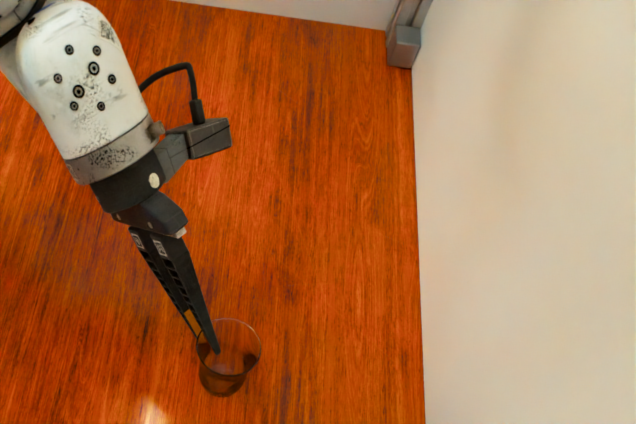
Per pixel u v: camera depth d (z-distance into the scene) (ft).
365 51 2.706
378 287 2.204
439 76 2.303
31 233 2.202
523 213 1.543
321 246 2.261
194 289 1.615
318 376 2.045
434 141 2.264
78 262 2.165
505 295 1.580
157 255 1.654
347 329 2.125
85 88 1.226
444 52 2.283
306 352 2.078
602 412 1.151
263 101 2.542
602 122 1.268
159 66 2.586
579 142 1.341
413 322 2.154
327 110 2.545
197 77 2.574
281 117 2.512
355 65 2.665
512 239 1.582
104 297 2.114
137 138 1.327
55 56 1.185
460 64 2.106
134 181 1.392
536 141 1.526
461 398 1.757
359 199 2.363
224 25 2.715
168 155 1.468
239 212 2.301
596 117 1.291
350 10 2.702
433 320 2.046
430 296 2.101
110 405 1.955
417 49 2.585
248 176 2.374
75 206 2.263
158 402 1.970
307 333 2.108
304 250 2.249
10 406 1.932
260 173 2.384
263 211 2.310
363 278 2.216
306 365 2.058
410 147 2.491
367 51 2.707
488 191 1.759
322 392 2.022
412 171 2.439
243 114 2.505
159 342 2.058
